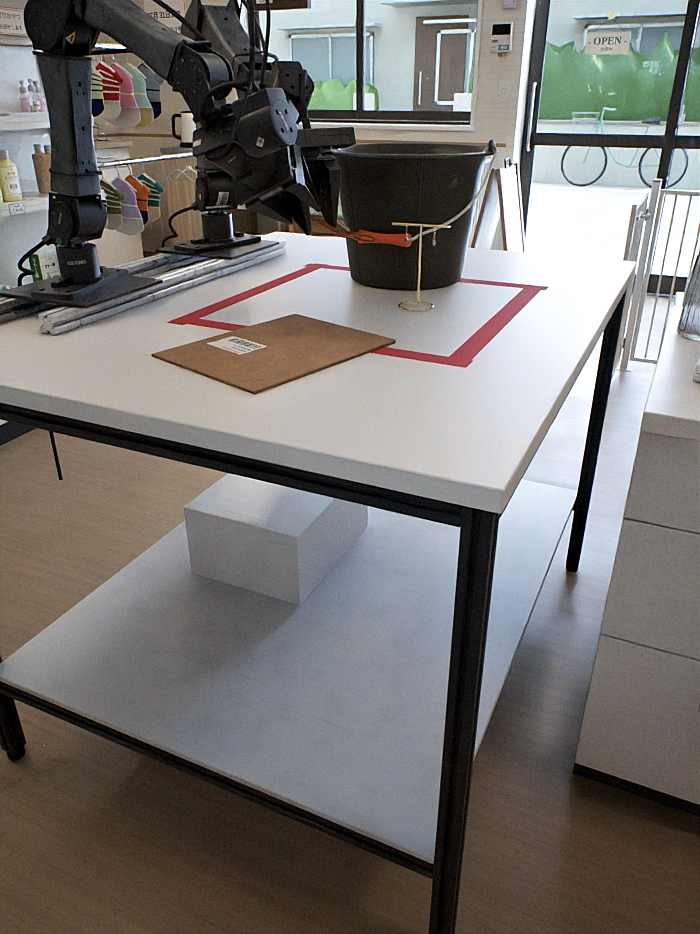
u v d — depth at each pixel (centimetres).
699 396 100.2
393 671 127.4
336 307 124.4
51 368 96.8
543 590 185.5
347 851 121.7
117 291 119.4
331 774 108.2
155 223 566.1
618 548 106.9
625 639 112.9
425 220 127.4
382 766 109.5
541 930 110.2
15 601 181.4
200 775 112.0
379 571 154.0
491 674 126.8
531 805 129.5
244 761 110.3
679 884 116.6
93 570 193.1
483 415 82.8
